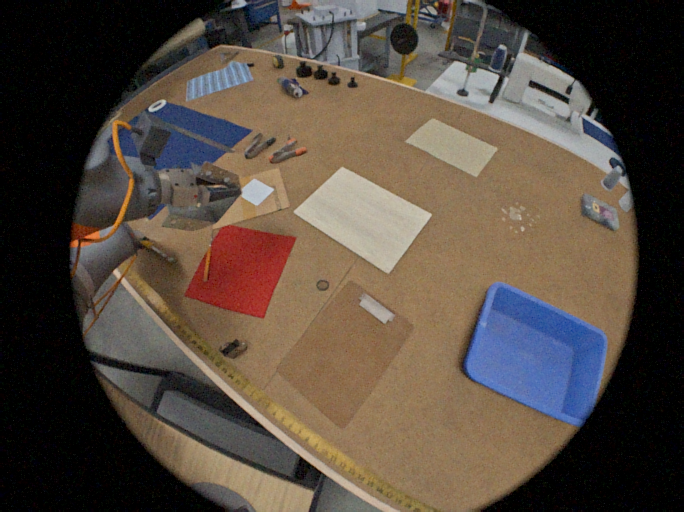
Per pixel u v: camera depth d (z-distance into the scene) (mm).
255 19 3280
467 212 863
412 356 639
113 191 296
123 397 545
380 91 1260
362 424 564
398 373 619
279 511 445
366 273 754
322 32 1884
